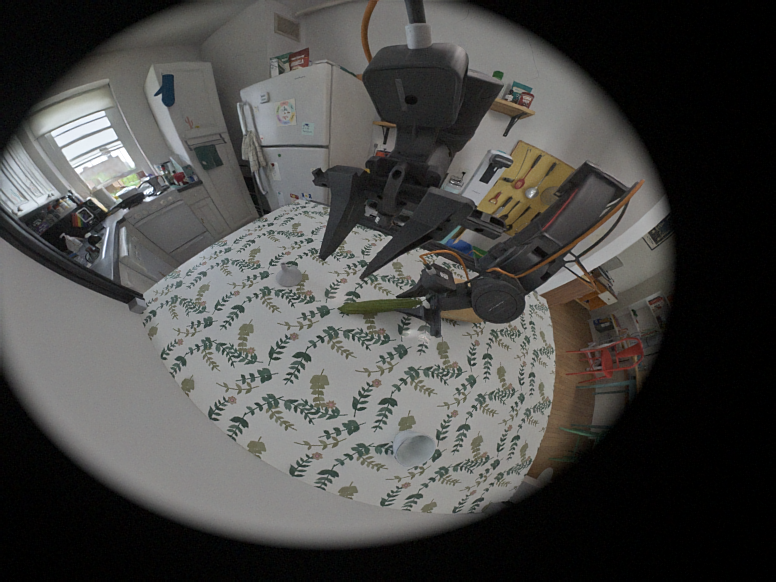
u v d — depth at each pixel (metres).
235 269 0.398
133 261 0.520
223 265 0.407
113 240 0.467
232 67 0.464
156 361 0.193
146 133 0.646
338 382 0.221
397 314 0.318
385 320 0.309
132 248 0.604
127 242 0.568
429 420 0.155
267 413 0.173
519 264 0.133
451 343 0.262
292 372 0.232
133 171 0.833
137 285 0.456
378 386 0.214
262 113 0.609
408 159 0.082
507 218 0.819
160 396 0.126
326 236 0.105
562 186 0.100
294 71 0.337
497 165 0.446
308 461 0.110
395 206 0.109
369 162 0.092
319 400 0.197
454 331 0.281
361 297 0.349
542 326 0.248
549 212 0.149
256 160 0.919
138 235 0.839
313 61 0.517
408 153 0.082
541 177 0.463
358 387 0.214
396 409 0.180
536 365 0.177
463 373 0.212
